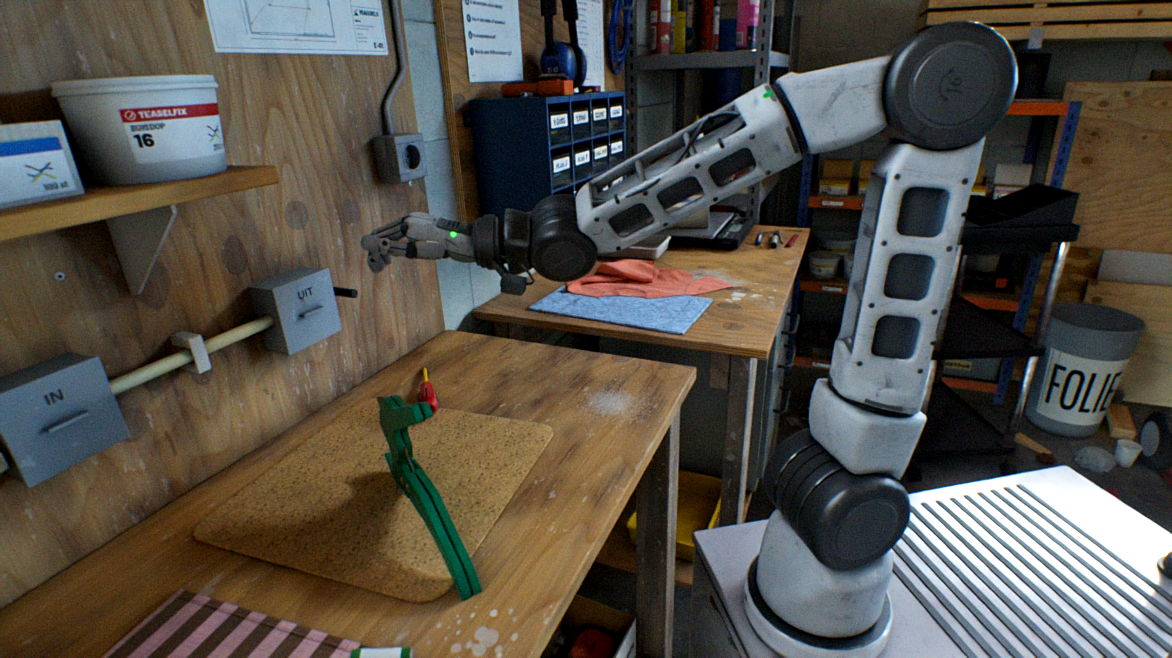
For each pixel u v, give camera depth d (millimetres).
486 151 1159
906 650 737
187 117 526
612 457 747
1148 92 2097
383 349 1006
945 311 1779
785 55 2085
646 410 850
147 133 507
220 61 682
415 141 948
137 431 650
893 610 794
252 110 729
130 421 642
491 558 594
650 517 1028
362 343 959
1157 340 2228
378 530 633
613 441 780
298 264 824
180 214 664
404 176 934
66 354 572
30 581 568
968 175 545
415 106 1026
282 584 569
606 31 1684
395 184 981
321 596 554
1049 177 2297
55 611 541
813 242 2904
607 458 745
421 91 1035
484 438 792
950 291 1754
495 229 673
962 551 886
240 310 750
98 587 569
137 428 649
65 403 540
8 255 523
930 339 598
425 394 849
